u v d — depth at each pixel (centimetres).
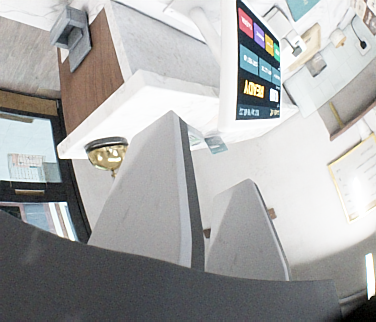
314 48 96.6
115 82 33.7
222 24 28.6
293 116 112.6
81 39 43.2
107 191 188.0
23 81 183.6
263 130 105.8
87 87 39.1
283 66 62.3
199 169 146.6
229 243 6.2
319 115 101.0
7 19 130.4
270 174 111.4
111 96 32.8
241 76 28.1
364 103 81.6
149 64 36.2
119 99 31.3
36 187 144.5
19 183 136.0
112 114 31.8
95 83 37.5
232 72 26.6
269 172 112.3
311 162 95.9
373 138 70.9
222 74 27.0
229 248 6.0
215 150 58.1
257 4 55.8
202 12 47.8
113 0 41.5
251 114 29.9
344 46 96.8
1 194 117.6
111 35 37.4
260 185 113.3
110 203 5.4
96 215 161.5
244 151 128.4
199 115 44.0
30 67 173.6
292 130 110.6
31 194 139.7
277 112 40.7
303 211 87.1
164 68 38.6
